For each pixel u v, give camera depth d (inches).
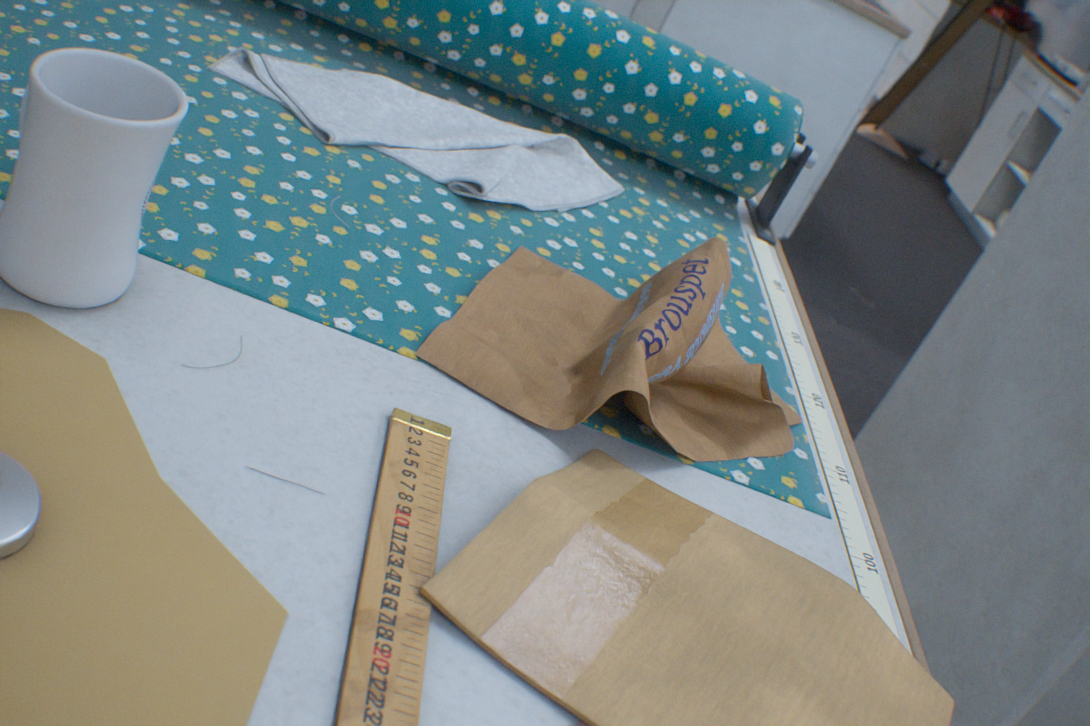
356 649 20.17
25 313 23.64
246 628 19.68
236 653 19.14
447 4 42.11
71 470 20.73
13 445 20.52
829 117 145.01
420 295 31.52
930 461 97.95
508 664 21.63
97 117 21.84
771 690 22.97
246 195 31.84
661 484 29.20
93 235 23.66
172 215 29.35
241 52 38.82
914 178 234.09
